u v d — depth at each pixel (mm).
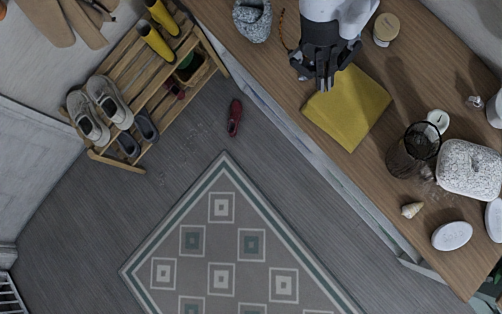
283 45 958
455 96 845
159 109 1765
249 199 1749
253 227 1725
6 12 986
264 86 953
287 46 955
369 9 502
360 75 866
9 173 1679
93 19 1198
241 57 979
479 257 780
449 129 837
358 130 872
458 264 790
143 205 1871
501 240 744
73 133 1733
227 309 1695
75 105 1481
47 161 1839
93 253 1893
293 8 967
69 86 1544
